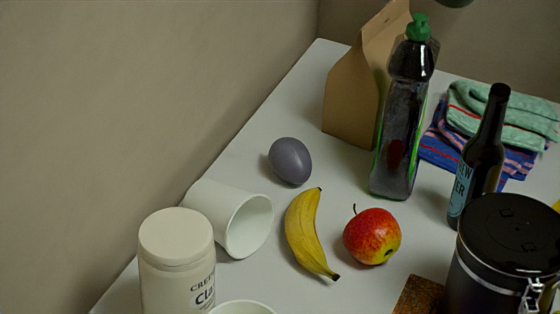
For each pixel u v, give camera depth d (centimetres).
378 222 102.4
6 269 84.3
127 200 105.2
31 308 91.2
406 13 124.1
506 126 123.3
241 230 108.9
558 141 123.8
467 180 105.5
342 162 122.0
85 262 99.7
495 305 89.2
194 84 113.7
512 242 88.0
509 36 142.8
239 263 105.0
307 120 129.8
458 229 90.2
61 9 79.7
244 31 124.8
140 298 99.6
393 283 103.5
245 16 123.4
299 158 114.3
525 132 122.5
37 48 78.0
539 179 121.1
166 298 86.9
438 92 137.8
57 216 90.5
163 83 104.7
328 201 115.1
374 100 118.4
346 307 100.1
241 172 119.1
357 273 104.6
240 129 136.0
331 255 106.9
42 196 86.5
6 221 81.7
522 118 122.9
